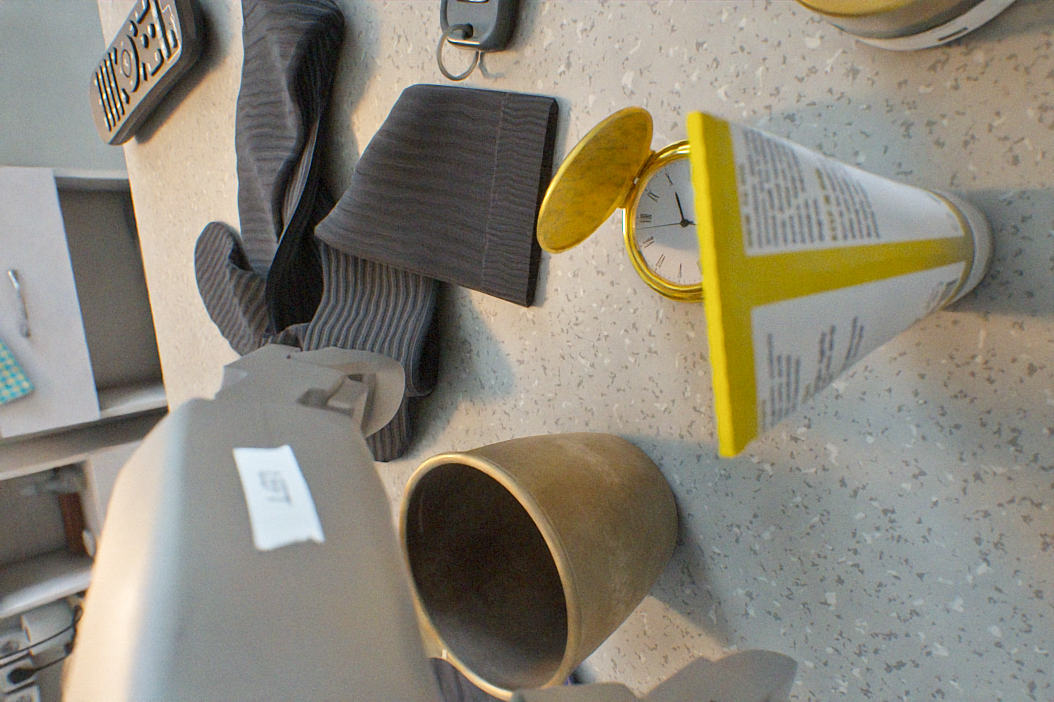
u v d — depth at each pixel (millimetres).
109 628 72
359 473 101
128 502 90
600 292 237
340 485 96
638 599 206
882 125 168
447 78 249
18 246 1545
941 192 150
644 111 183
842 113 174
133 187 522
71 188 1864
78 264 1943
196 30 378
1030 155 150
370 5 291
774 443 204
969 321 163
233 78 384
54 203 1586
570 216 203
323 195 333
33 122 1847
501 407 283
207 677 67
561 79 231
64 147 1902
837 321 110
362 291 311
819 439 194
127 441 1819
